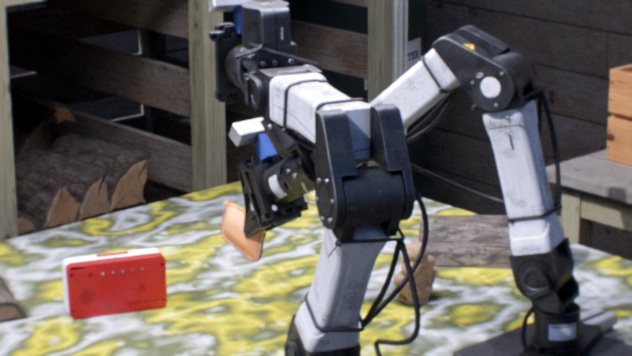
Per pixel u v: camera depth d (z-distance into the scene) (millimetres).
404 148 1756
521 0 4212
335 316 1859
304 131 1854
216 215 2965
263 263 2717
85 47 3531
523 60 2163
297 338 1921
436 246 2695
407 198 1748
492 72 2115
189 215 2966
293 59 1996
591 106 4109
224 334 2420
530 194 2157
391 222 1761
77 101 4080
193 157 3292
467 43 2141
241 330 2434
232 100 2121
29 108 3558
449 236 2703
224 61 2097
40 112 3510
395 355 2340
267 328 2441
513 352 2228
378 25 3533
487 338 2398
